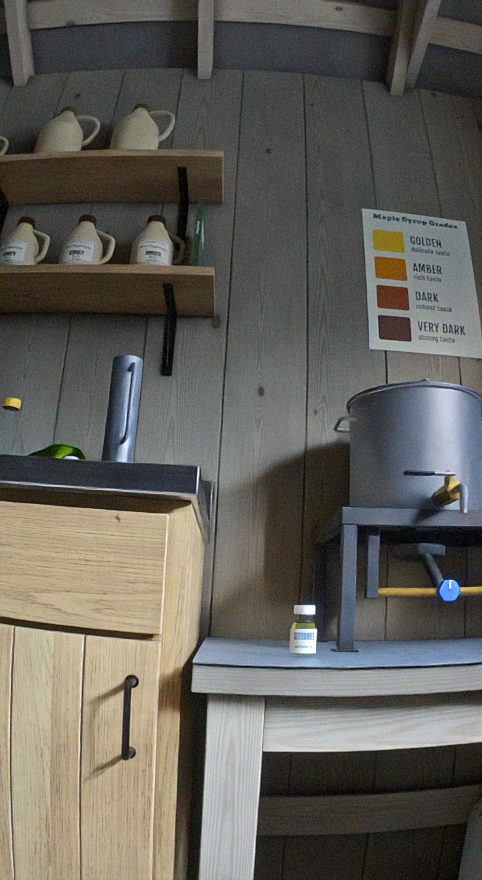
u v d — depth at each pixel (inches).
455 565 52.49
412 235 61.73
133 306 57.13
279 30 65.60
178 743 28.28
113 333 58.19
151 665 28.55
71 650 28.65
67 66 69.87
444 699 28.50
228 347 57.88
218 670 27.87
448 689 27.55
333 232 61.64
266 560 52.57
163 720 28.49
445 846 44.83
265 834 44.57
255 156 64.41
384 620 51.20
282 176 63.63
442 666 27.90
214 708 28.06
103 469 30.40
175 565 30.70
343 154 64.77
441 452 42.32
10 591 29.39
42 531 30.27
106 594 29.48
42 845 25.52
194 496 30.27
